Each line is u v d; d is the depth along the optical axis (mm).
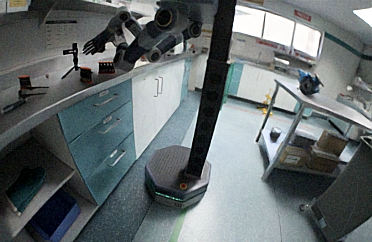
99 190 790
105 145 798
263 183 1256
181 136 1848
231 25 549
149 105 1291
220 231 850
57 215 645
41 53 694
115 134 881
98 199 785
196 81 3331
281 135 1681
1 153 491
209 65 648
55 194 772
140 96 1091
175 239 787
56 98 447
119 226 808
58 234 502
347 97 2398
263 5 2543
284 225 832
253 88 2994
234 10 512
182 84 2281
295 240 688
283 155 1205
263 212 971
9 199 319
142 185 1160
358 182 449
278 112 2979
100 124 722
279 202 1043
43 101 415
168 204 984
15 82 552
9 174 442
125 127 983
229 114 2556
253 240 763
